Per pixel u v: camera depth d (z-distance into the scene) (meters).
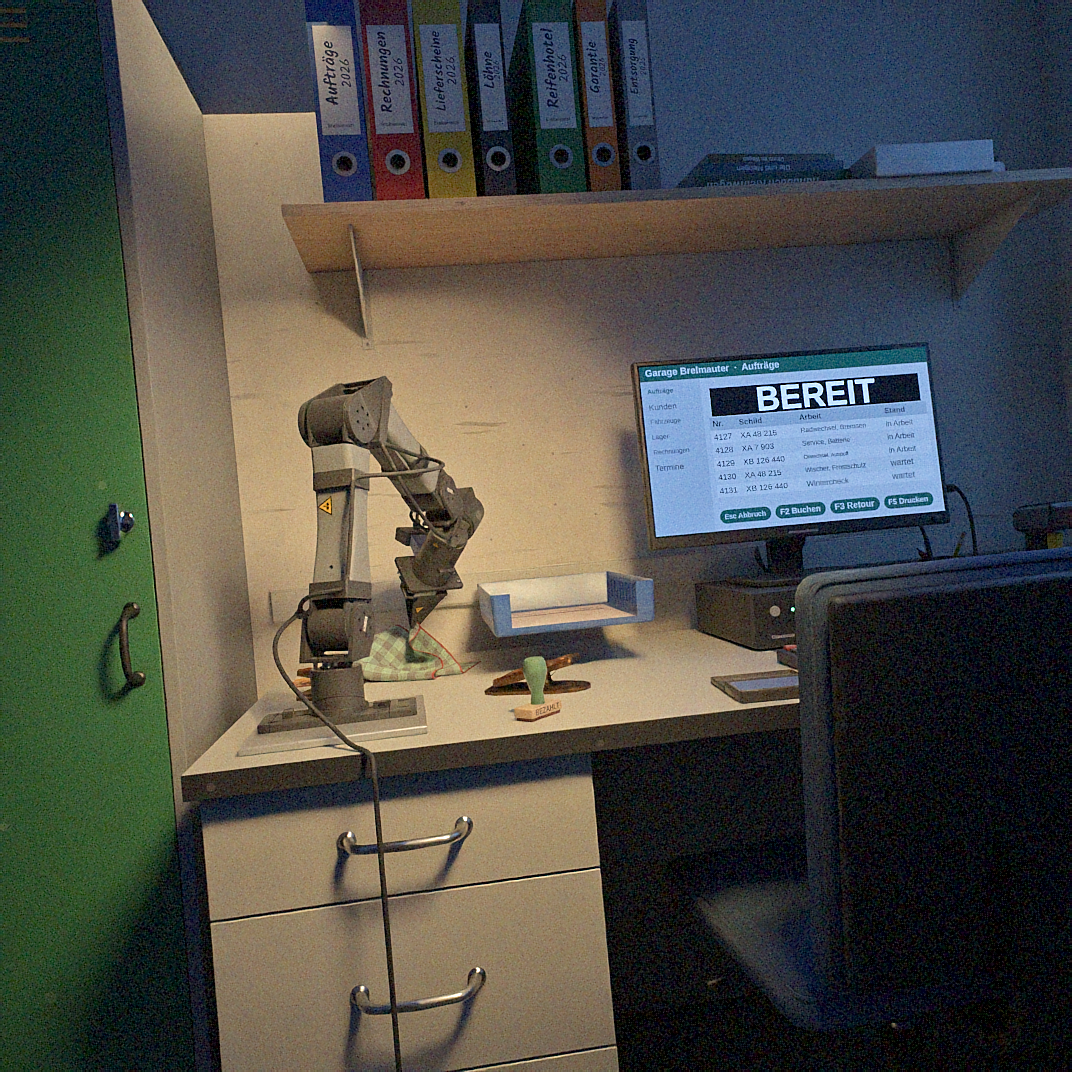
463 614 1.731
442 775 0.998
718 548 1.794
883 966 0.890
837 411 1.569
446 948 0.998
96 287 1.172
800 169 1.563
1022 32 1.875
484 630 1.736
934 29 1.851
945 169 1.525
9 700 1.159
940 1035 1.623
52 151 1.166
